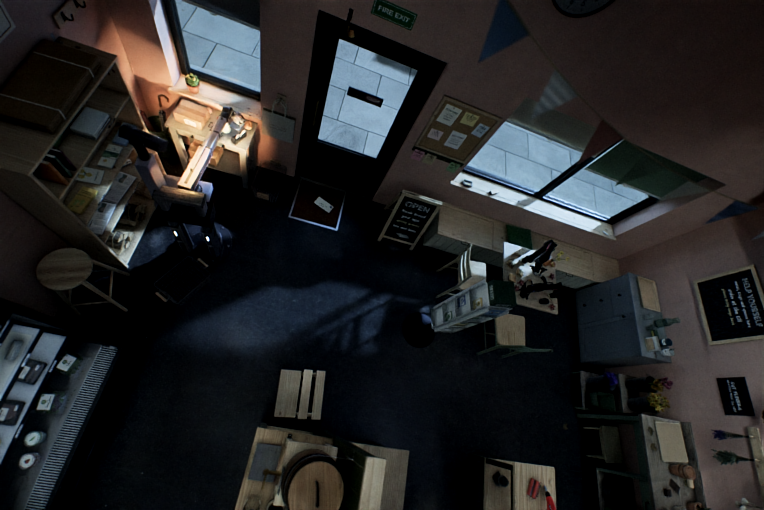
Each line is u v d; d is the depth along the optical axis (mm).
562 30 2275
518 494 2872
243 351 3343
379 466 1684
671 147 2996
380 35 2519
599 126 1244
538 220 4305
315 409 2973
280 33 2582
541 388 4220
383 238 4307
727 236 3656
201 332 3288
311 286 3795
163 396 3008
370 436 3416
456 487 3488
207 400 3100
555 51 2406
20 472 2249
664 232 4136
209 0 2589
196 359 3192
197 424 3011
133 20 2652
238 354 3319
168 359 3122
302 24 2496
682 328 3839
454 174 3758
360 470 1765
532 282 3845
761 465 2914
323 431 3022
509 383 4110
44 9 2074
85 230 2539
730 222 3663
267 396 3264
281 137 3503
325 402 3404
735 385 3255
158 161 3327
